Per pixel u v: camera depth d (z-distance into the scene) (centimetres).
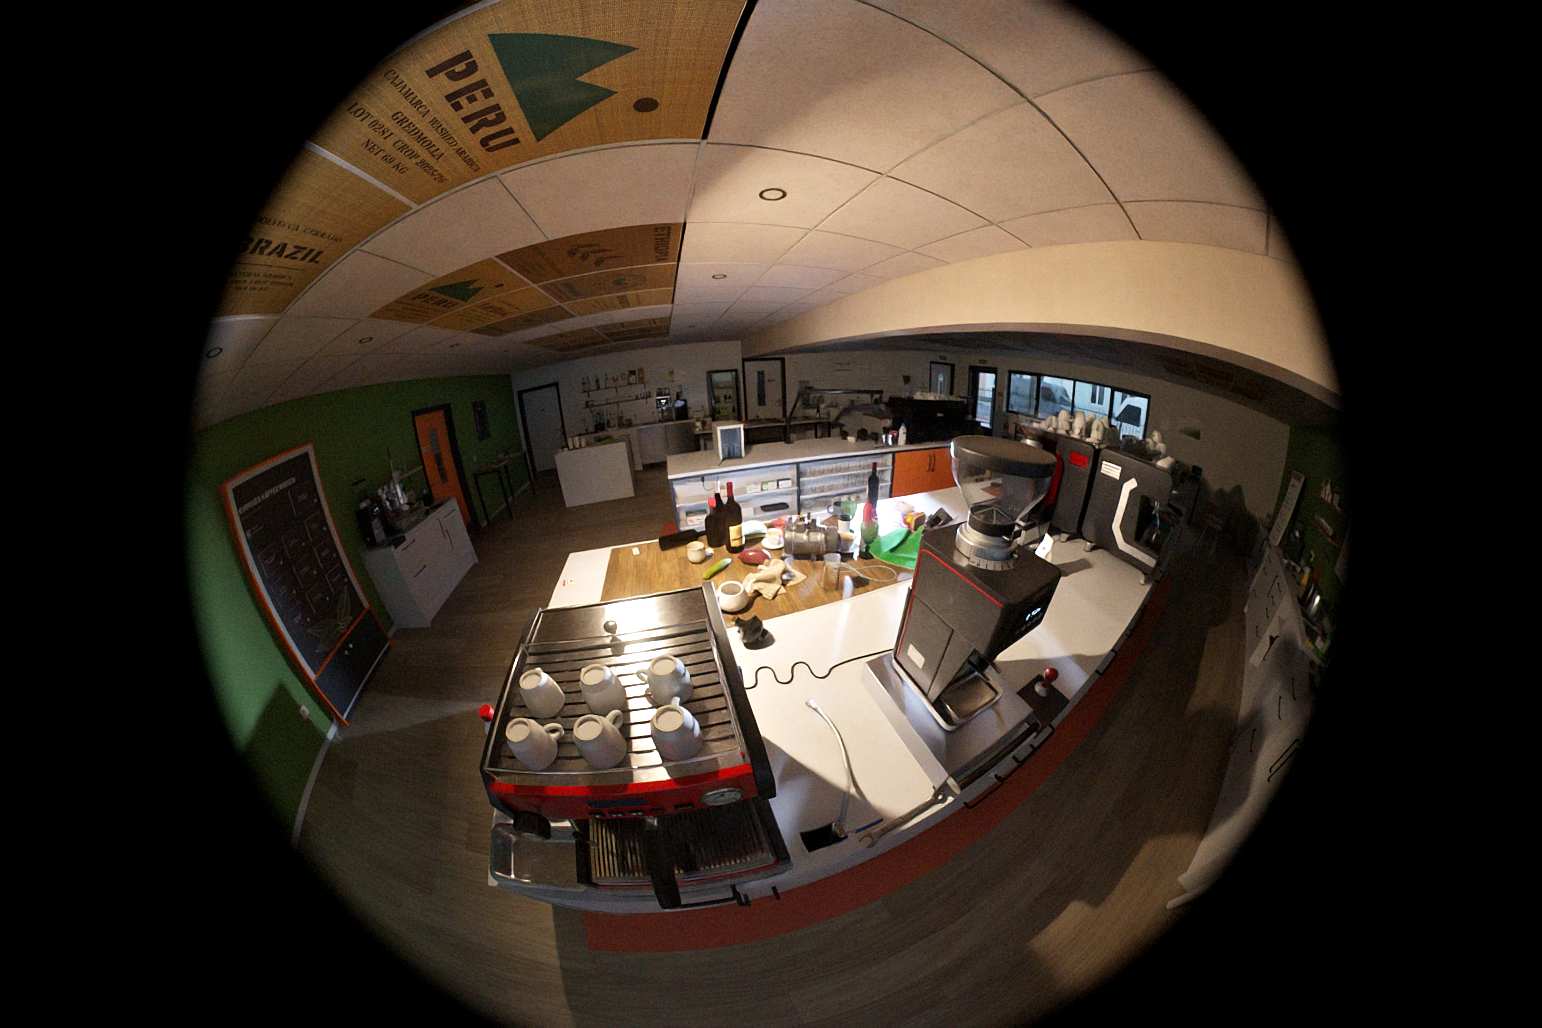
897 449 360.8
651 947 43.5
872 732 72.9
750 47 21.8
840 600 127.3
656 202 90.0
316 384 77.7
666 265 169.7
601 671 37.4
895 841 62.7
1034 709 65.4
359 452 160.5
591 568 154.3
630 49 17.3
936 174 66.0
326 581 98.3
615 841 36.8
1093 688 129.8
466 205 46.8
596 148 49.3
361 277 39.5
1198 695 68.6
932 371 864.4
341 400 125.8
